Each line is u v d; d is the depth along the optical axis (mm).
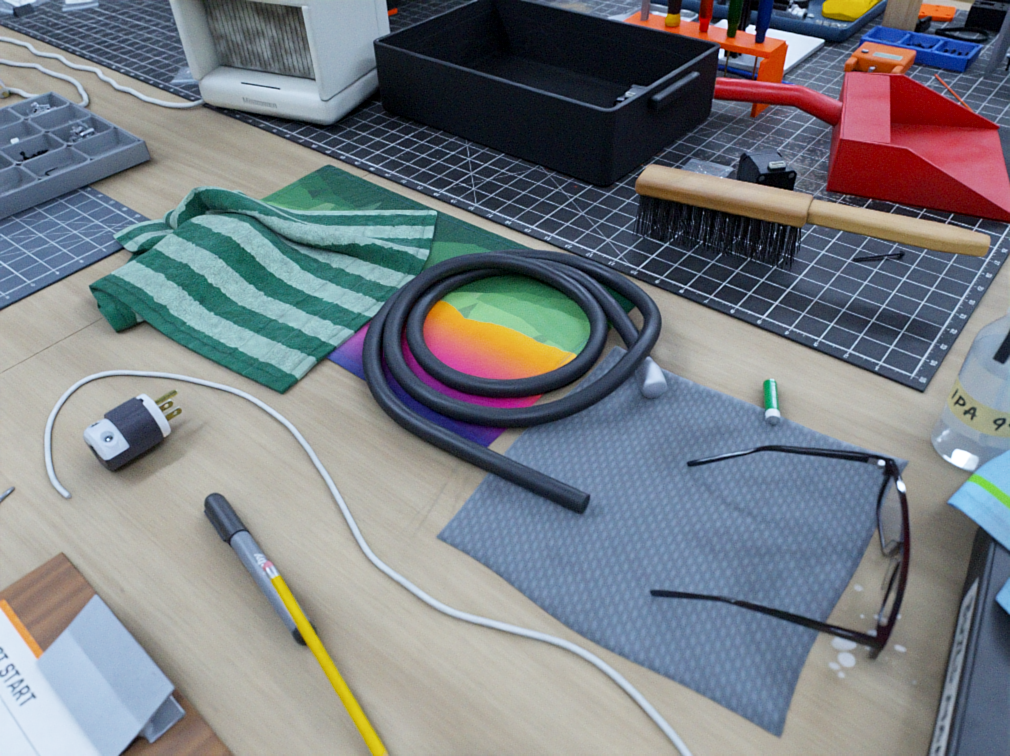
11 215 873
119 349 697
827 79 1062
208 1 993
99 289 732
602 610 489
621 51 1021
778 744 427
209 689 461
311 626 476
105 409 641
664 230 779
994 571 452
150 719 434
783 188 808
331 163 942
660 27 1014
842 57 1116
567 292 718
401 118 1021
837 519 533
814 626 437
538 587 503
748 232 759
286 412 630
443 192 875
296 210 855
